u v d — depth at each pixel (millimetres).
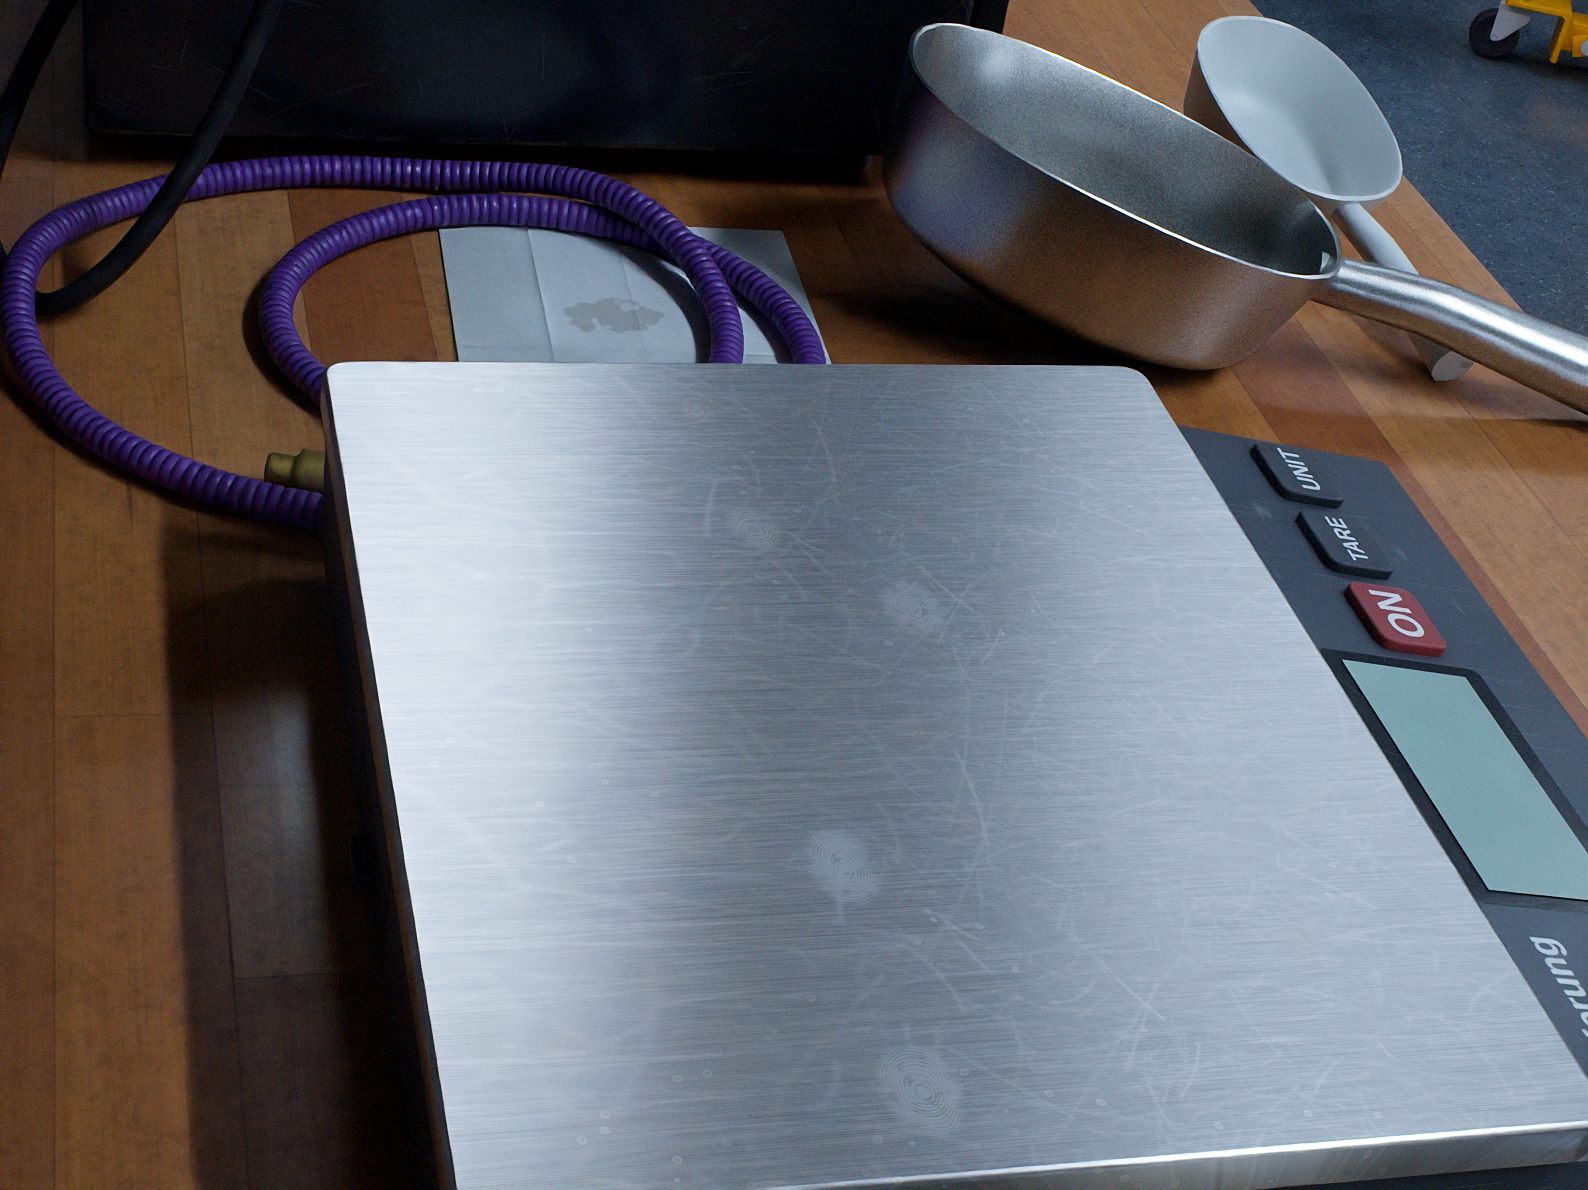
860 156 984
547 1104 487
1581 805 658
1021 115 919
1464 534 831
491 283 871
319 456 744
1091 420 726
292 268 840
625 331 858
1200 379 890
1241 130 1028
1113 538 677
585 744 576
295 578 721
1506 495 855
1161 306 843
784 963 528
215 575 717
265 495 733
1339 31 3622
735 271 884
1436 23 3702
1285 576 709
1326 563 722
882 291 909
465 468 660
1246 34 1017
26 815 627
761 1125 491
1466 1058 534
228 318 830
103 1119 553
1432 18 3716
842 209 956
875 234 944
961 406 722
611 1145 481
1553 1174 538
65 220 835
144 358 803
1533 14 3789
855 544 657
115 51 867
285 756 658
